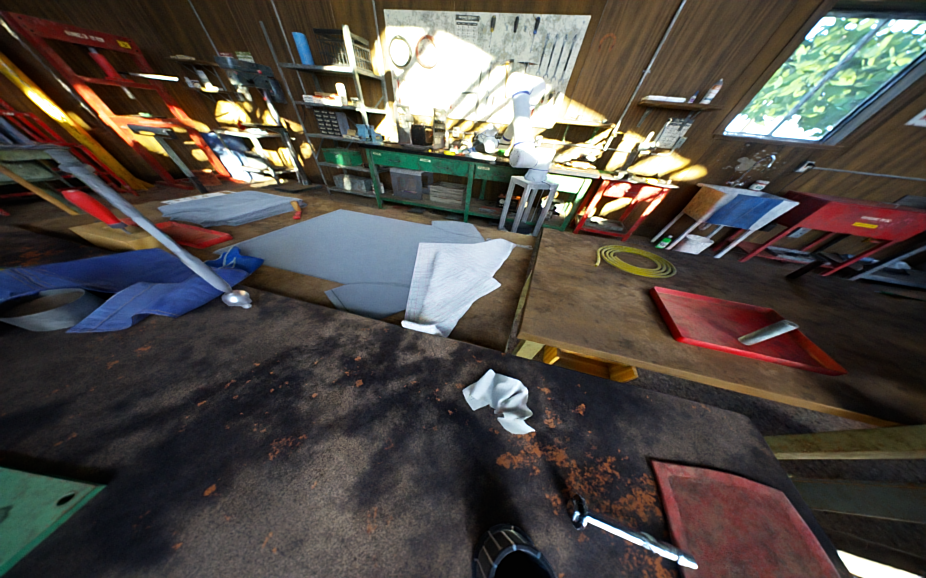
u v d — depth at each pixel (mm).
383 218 917
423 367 340
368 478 231
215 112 3227
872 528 784
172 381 292
